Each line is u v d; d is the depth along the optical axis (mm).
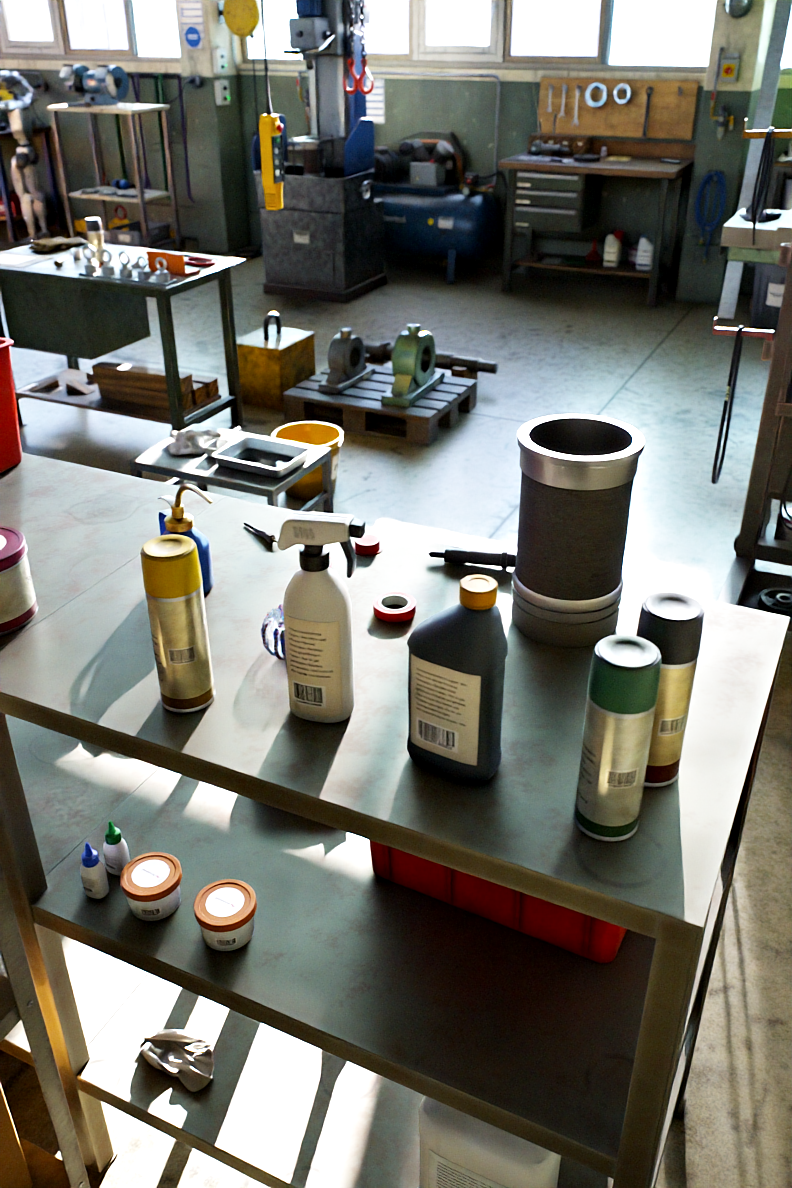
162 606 1137
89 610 1418
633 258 7224
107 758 1760
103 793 1682
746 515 3338
